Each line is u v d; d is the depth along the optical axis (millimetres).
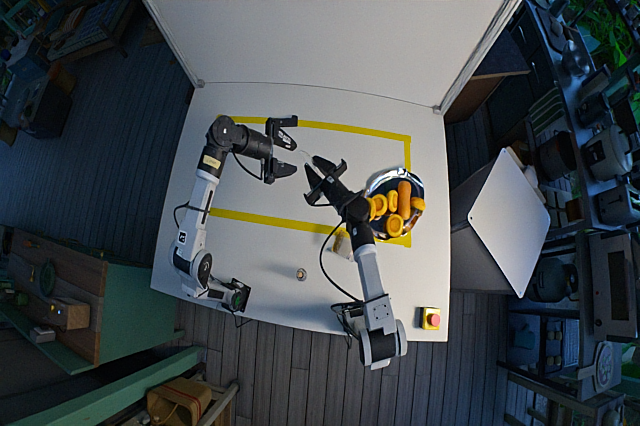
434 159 926
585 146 875
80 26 1885
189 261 427
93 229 1722
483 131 1883
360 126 957
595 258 775
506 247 793
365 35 724
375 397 1455
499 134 1649
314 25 718
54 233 1716
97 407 572
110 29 1863
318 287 827
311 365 1511
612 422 545
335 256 849
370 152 932
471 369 1465
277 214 883
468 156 1831
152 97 2010
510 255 785
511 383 1416
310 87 1001
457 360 1487
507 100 1520
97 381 932
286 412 1440
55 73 1808
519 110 1385
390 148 936
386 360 436
